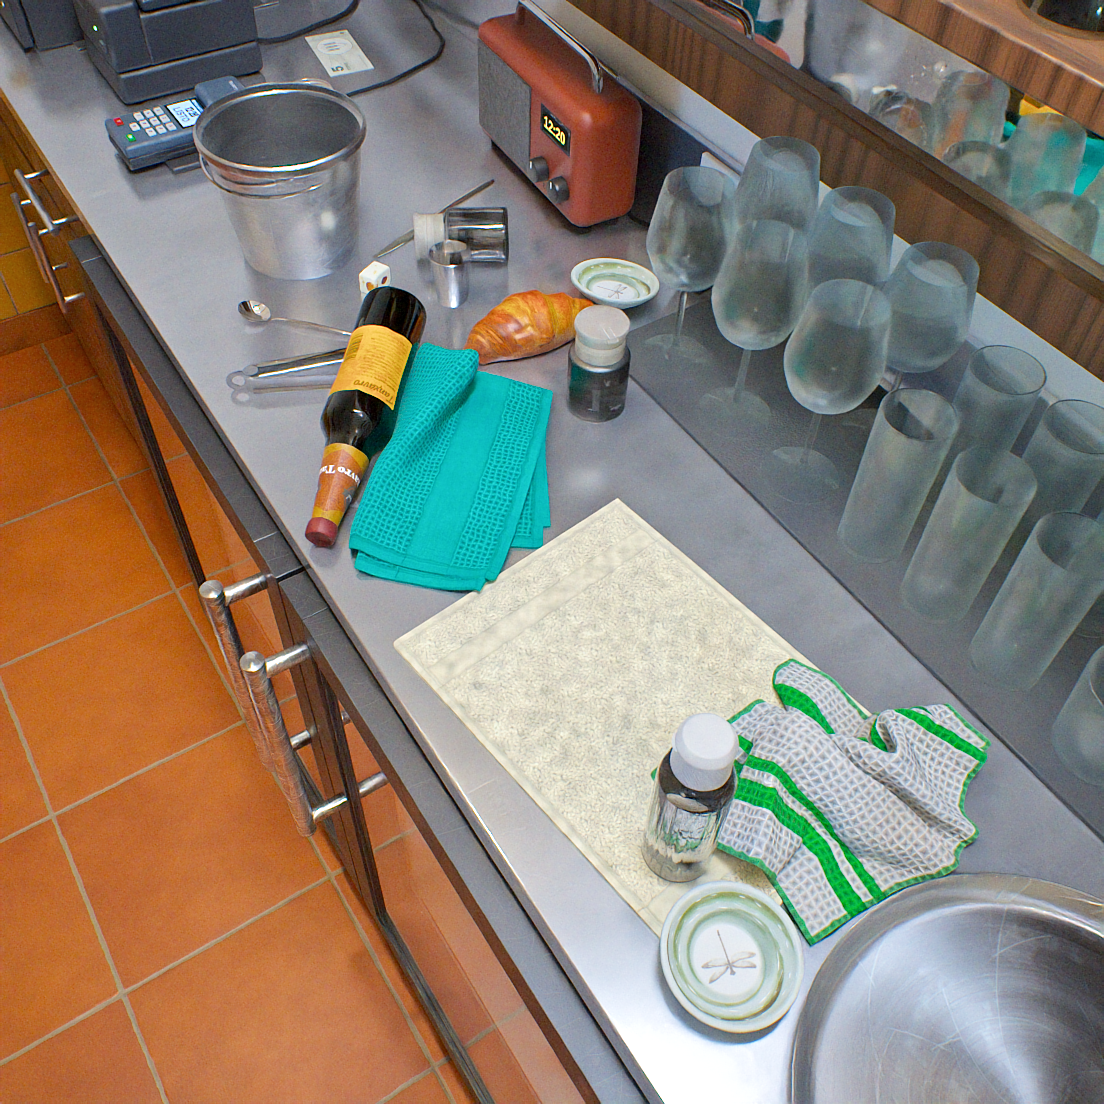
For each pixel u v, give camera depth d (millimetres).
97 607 2005
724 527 985
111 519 2141
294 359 1085
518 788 813
